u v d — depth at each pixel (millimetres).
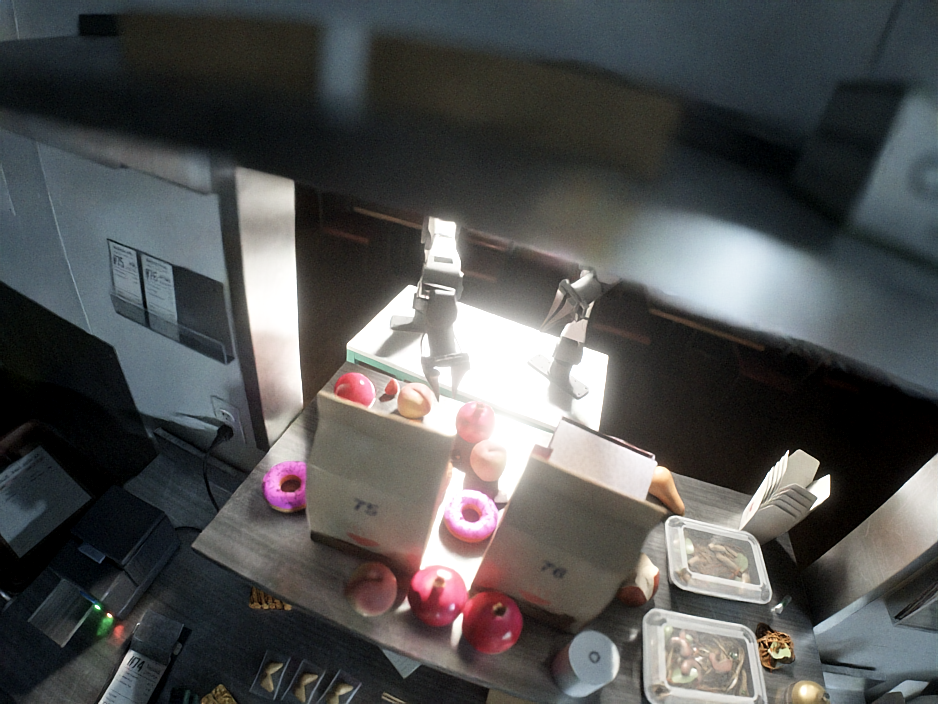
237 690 614
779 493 758
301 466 777
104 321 814
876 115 189
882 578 579
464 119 185
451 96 181
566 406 1188
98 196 629
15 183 691
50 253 764
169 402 886
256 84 194
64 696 505
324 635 736
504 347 1360
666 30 332
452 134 159
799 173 272
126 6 443
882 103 185
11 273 875
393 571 683
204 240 604
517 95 174
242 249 586
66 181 637
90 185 623
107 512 689
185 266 645
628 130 167
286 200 650
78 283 779
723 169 271
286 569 642
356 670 696
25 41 358
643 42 343
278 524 704
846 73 301
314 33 182
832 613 653
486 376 1229
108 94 169
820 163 244
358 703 649
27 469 862
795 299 135
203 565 782
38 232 743
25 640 546
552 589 588
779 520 774
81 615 570
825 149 241
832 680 728
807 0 284
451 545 745
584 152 177
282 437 859
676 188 166
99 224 663
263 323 694
